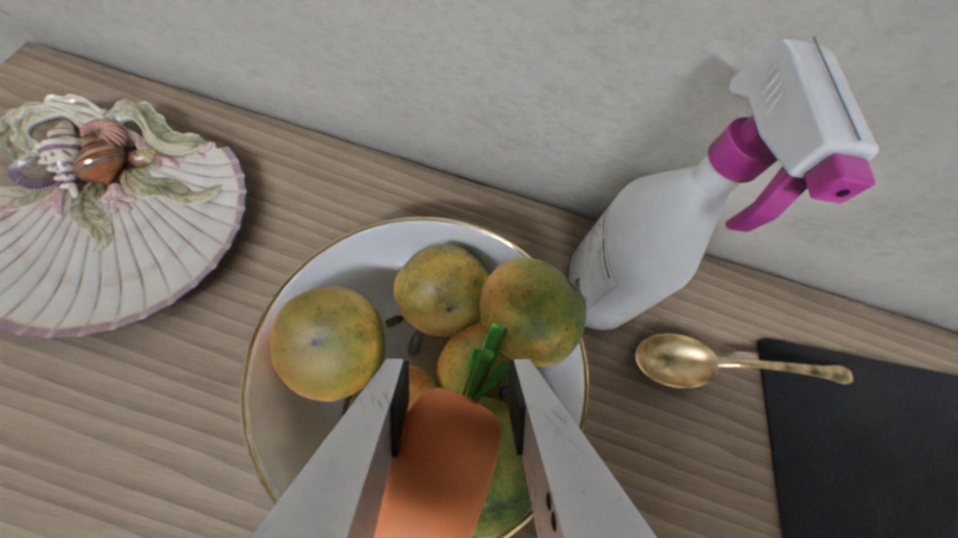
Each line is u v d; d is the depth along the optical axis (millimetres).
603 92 321
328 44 351
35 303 330
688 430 380
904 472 388
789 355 421
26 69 432
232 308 365
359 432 114
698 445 375
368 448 107
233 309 365
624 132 350
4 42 471
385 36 328
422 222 331
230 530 302
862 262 414
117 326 321
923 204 334
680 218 261
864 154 164
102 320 326
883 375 427
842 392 412
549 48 300
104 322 325
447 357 304
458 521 132
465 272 307
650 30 270
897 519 370
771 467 377
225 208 384
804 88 178
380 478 116
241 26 358
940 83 252
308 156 439
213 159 401
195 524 301
